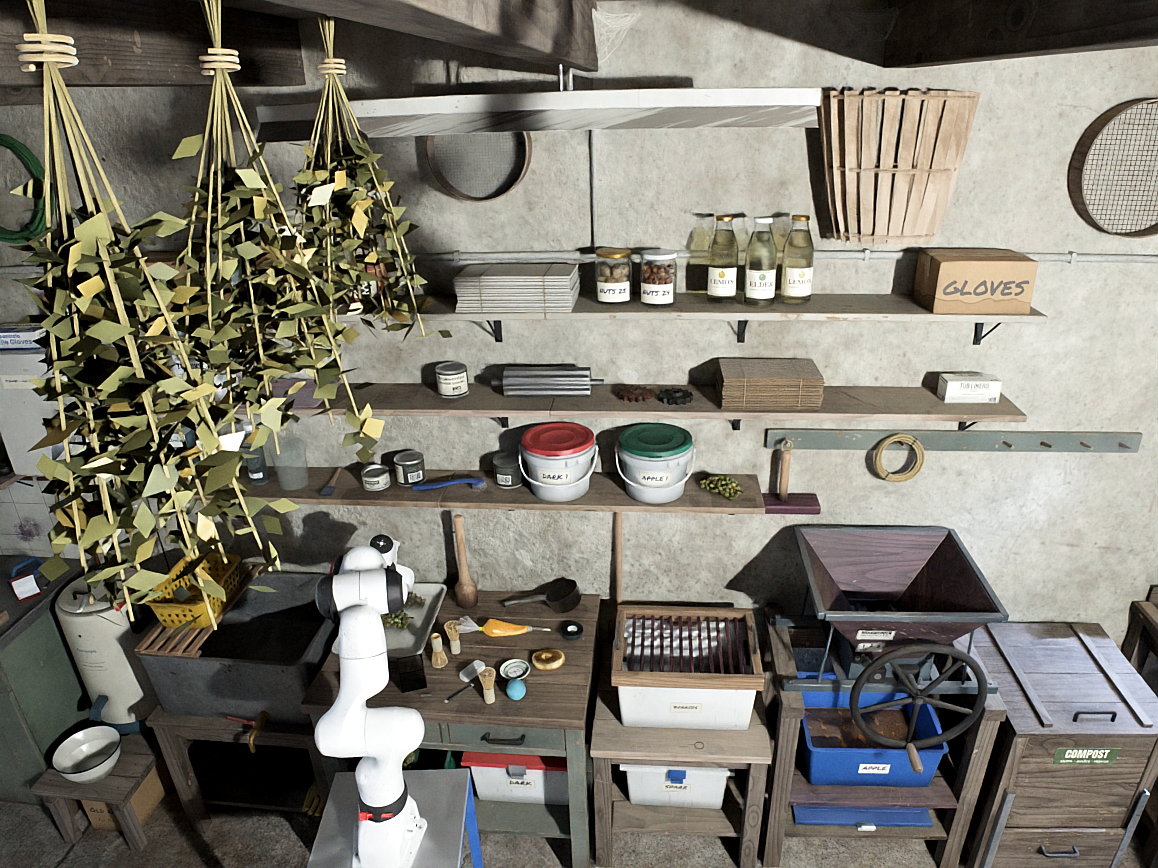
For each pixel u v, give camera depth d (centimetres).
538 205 230.9
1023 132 210.1
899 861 263.3
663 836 277.6
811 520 266.0
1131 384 236.4
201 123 228.9
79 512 41.8
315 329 55.9
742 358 244.7
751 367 233.0
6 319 261.7
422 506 249.1
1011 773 233.6
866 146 198.2
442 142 225.7
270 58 200.4
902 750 243.0
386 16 59.8
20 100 218.1
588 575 283.0
